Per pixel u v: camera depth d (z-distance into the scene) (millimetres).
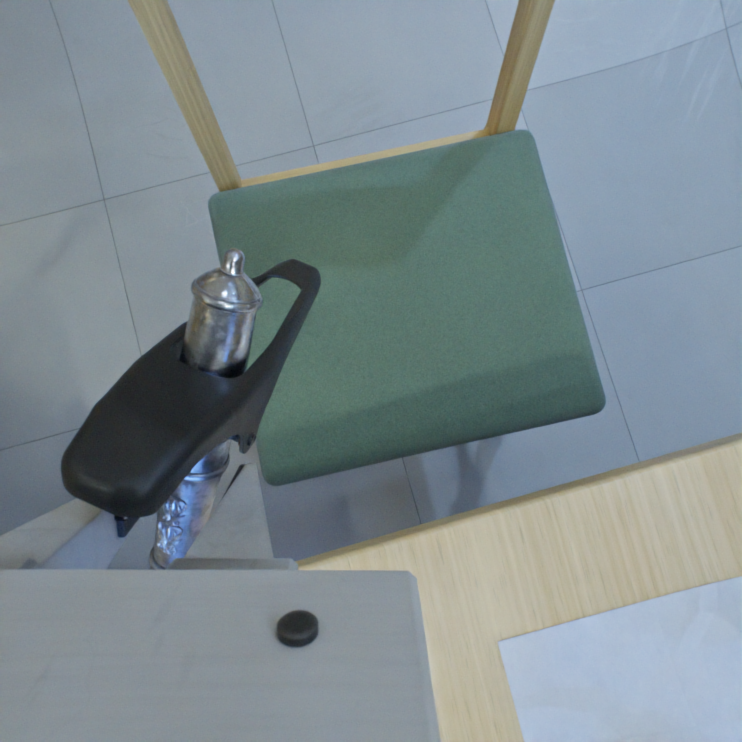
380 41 1187
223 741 63
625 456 1083
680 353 1109
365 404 652
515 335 663
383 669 74
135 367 135
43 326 1107
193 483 160
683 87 1177
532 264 673
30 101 1164
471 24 1193
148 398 128
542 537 361
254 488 159
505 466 1079
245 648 77
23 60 1174
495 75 1179
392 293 668
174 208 1139
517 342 662
